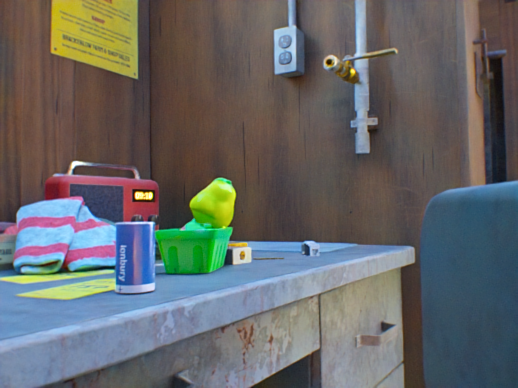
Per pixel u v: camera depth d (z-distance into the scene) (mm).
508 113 1159
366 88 1067
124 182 1150
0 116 1070
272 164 1233
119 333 338
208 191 599
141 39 1437
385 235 1077
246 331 524
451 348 451
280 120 1224
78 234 644
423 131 1042
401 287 1057
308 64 1188
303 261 704
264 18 1258
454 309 444
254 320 538
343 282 676
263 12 1260
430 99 1036
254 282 502
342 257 764
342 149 1135
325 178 1155
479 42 1065
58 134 1192
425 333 521
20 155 1107
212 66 1341
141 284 431
